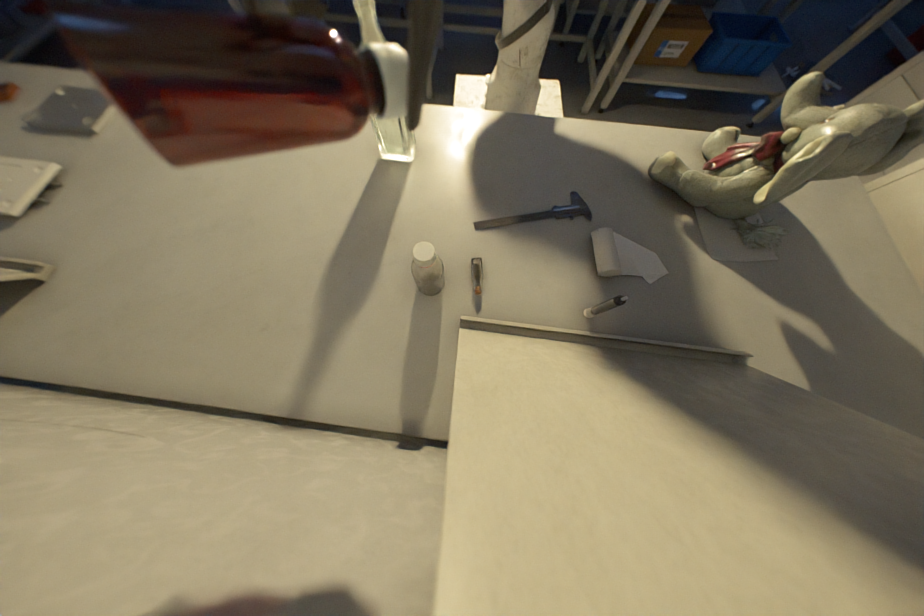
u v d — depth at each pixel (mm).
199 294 409
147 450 223
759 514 136
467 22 2085
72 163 502
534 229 458
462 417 184
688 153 527
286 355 377
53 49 1908
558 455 160
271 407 352
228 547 130
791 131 346
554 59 1922
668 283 423
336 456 266
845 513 142
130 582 106
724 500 142
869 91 1104
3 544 115
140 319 394
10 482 157
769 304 412
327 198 478
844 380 372
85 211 463
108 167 499
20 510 136
